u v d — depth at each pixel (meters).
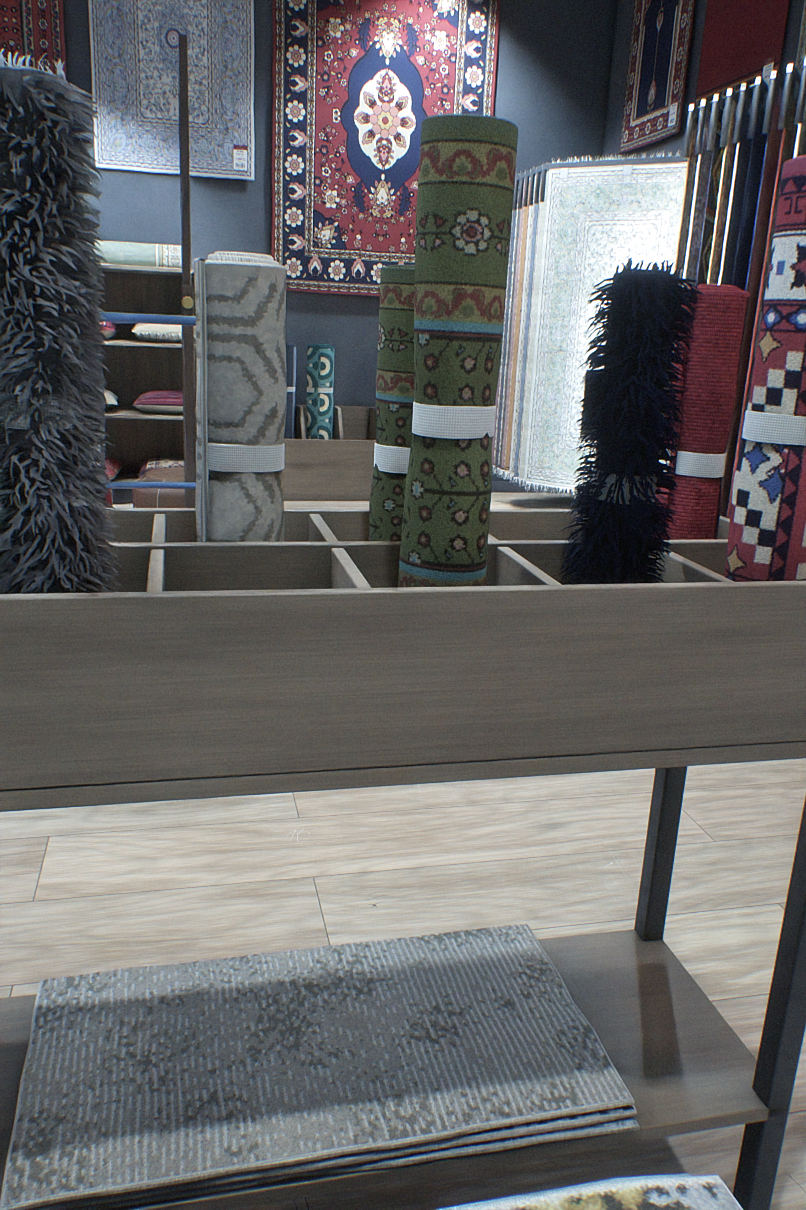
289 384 5.165
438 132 0.706
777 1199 1.117
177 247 4.810
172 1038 1.018
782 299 0.818
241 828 1.868
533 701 0.789
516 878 1.744
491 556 0.919
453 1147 0.928
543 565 0.934
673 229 4.267
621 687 0.805
